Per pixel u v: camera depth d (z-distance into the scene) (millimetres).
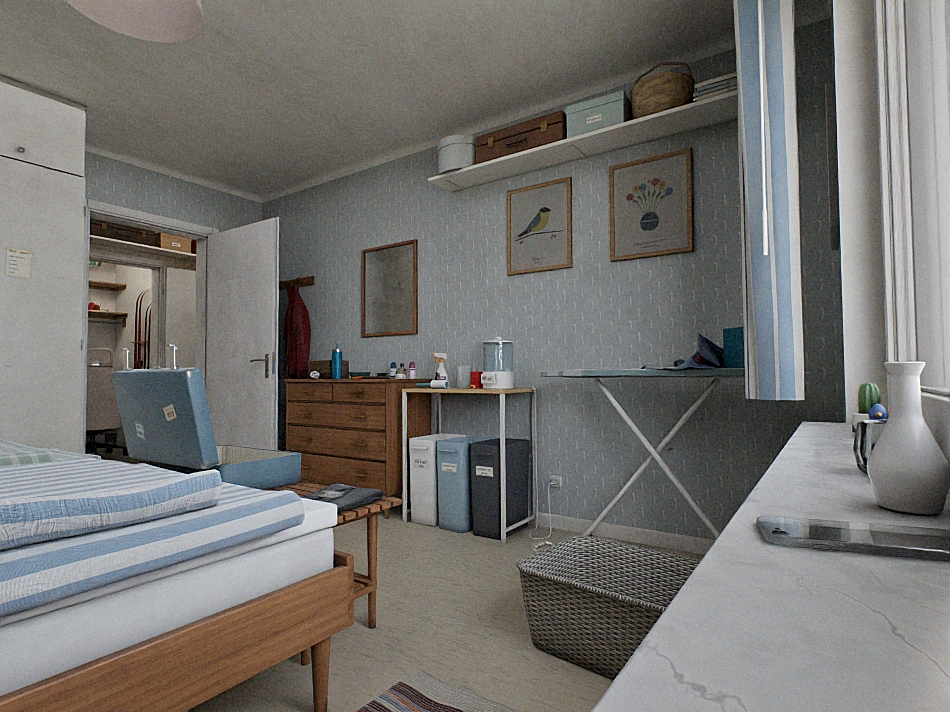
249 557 1188
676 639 258
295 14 2348
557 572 1883
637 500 2742
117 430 6643
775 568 351
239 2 2271
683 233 2629
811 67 2350
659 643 254
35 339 2886
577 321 2960
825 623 273
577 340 2957
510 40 2540
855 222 1390
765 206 1528
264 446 3809
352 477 3347
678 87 2456
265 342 3835
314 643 1288
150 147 3693
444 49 2607
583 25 2434
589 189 2940
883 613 284
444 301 3509
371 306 3885
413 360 3652
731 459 2494
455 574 2311
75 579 846
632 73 2800
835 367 2271
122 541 919
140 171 3909
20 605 791
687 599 304
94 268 6840
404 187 3743
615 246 2828
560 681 1498
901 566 354
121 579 911
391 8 2314
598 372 2407
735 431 2487
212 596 1113
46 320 2928
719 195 2554
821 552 382
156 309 5530
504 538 2745
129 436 2052
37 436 2882
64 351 2993
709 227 2576
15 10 2312
